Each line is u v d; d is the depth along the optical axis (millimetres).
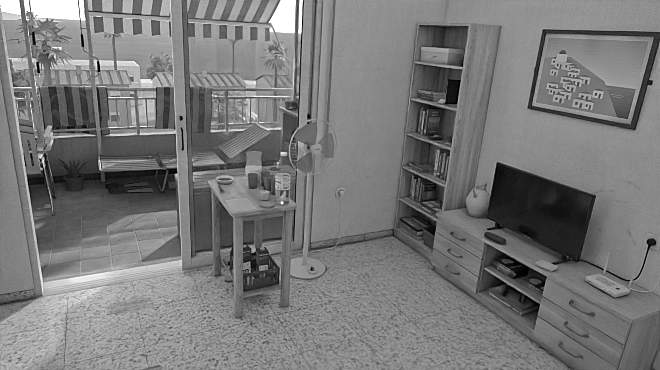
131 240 3846
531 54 3088
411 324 2947
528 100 3143
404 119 3914
